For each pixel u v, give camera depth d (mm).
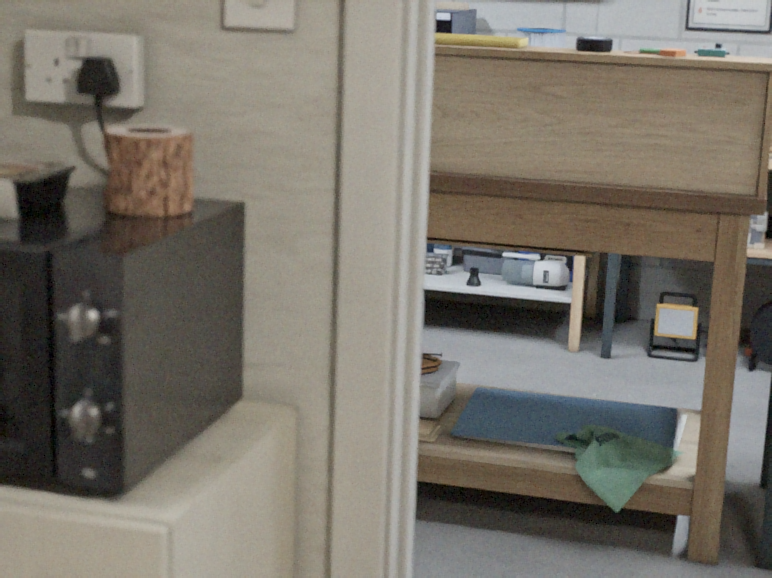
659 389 4633
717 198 3072
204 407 1535
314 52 1582
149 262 1356
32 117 1695
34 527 1348
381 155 1574
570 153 3158
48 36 1635
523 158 3189
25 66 1653
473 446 3447
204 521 1413
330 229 1625
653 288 5497
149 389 1385
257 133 1622
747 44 5200
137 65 1619
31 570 1360
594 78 3107
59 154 1697
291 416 1664
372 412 1647
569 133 3149
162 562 1320
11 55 1684
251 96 1614
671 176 3109
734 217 3091
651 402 4491
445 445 3447
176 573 1352
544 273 5106
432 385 3616
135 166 1470
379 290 1610
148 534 1315
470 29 5303
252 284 1667
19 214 1455
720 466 3225
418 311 1676
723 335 3155
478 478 3403
